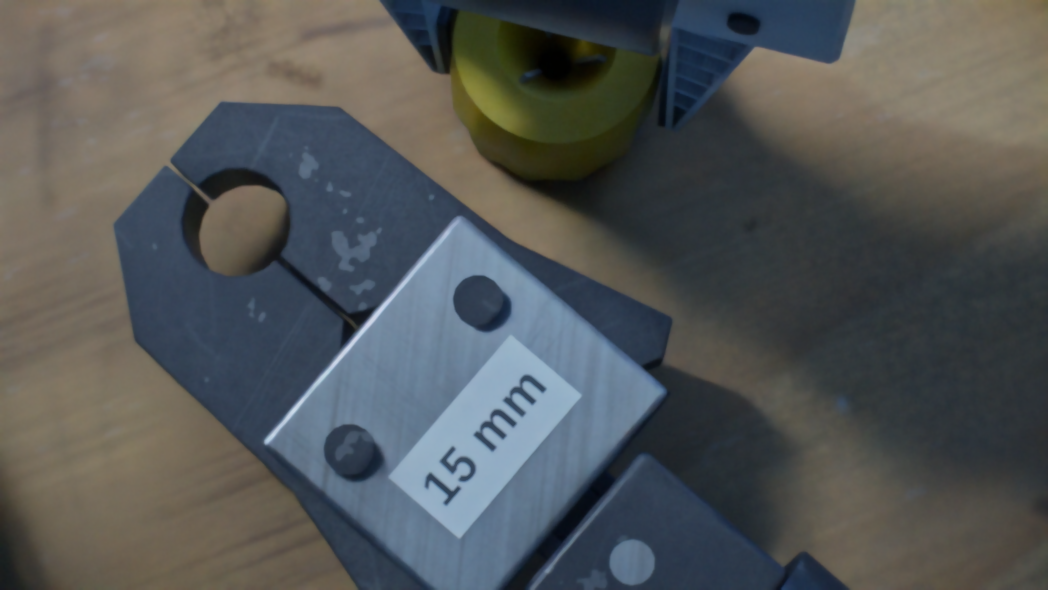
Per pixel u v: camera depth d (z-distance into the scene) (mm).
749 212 537
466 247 483
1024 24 544
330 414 480
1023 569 524
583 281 486
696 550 472
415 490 477
